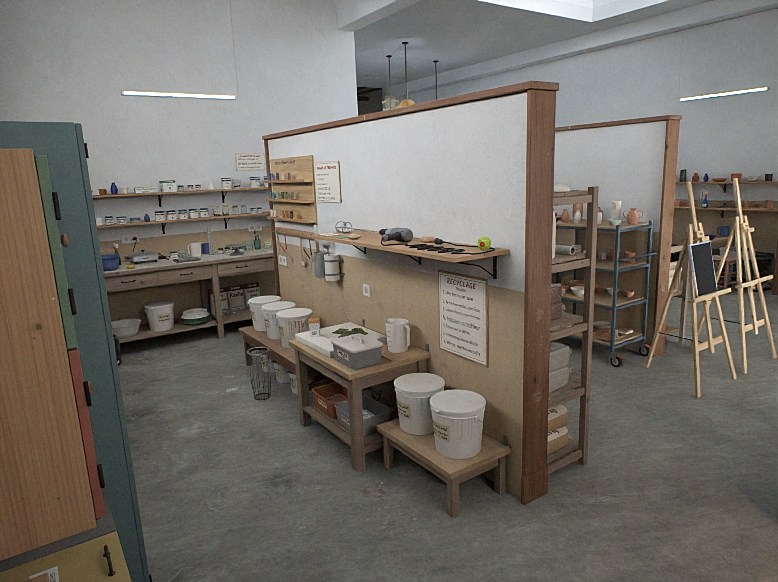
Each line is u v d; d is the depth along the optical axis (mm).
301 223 4588
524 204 2536
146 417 4022
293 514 2800
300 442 3553
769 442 3321
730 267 7326
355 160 3721
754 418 3634
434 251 2682
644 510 2720
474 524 2665
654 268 4743
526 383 2663
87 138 5466
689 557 2386
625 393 4109
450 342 3134
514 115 2507
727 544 2457
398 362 3199
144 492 3052
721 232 7935
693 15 7690
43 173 957
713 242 7542
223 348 5584
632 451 3280
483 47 9793
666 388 4169
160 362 5230
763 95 7361
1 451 975
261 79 6363
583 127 5078
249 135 6383
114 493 2057
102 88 5474
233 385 4576
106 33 5422
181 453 3471
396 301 3558
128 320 5730
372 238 3314
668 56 8318
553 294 2957
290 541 2594
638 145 4698
